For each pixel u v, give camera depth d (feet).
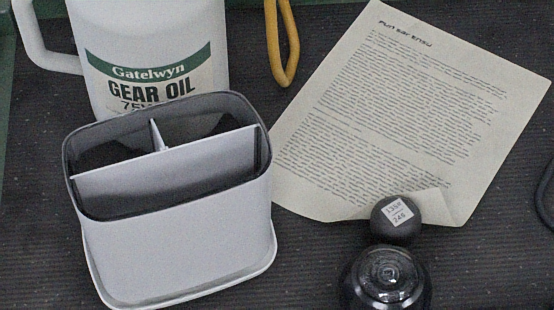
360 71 3.444
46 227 3.094
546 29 3.559
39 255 3.040
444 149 3.267
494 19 3.583
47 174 3.202
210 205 2.557
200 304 2.955
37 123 3.312
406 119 3.333
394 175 3.209
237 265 2.897
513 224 3.115
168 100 3.020
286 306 2.953
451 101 3.374
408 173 3.214
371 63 3.464
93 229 2.520
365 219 3.120
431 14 3.594
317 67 3.454
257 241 2.833
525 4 3.625
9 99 3.374
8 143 3.267
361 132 3.302
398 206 2.932
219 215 2.617
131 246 2.601
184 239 2.652
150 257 2.677
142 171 2.692
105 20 2.754
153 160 2.669
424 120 3.331
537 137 3.299
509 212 3.139
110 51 2.843
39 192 3.164
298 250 3.057
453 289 2.989
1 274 3.003
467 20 3.580
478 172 3.218
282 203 3.147
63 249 3.052
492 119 3.334
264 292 2.978
